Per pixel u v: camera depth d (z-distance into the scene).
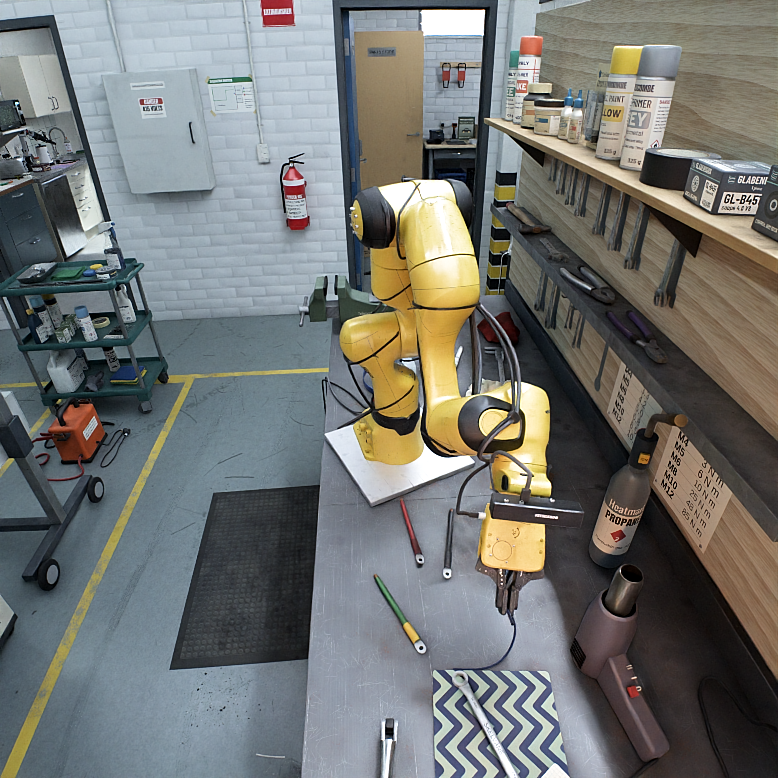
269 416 3.021
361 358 1.123
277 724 1.609
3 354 3.730
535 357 1.765
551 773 0.708
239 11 3.014
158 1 2.948
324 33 3.115
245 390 3.259
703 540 0.918
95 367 3.220
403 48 5.479
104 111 3.266
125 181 3.528
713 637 0.898
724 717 0.786
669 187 0.770
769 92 0.698
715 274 0.853
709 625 0.910
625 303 1.145
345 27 3.229
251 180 3.591
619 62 0.903
